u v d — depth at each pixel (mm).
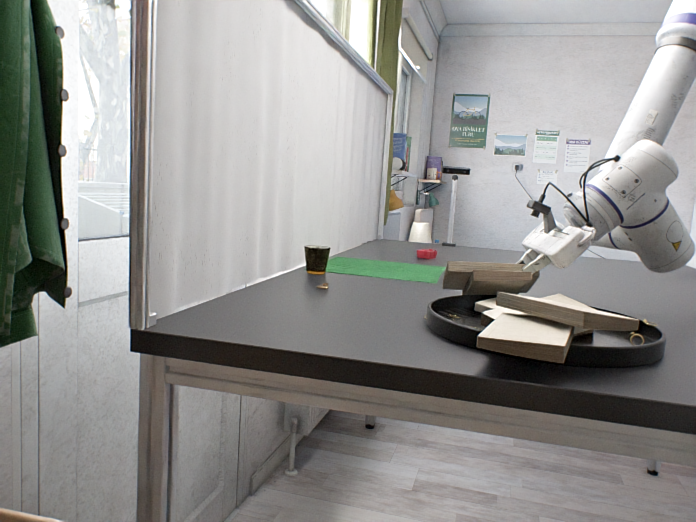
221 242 1114
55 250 825
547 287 1510
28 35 769
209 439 1768
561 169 5333
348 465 2355
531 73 5315
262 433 2146
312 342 829
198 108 984
